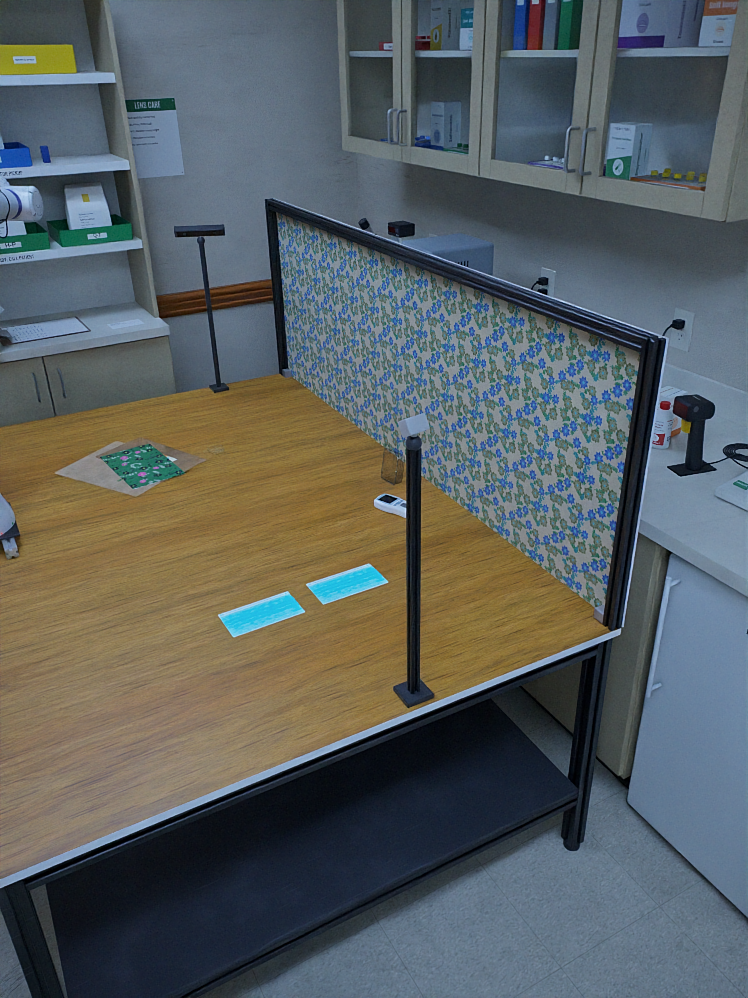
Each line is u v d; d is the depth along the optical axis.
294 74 3.498
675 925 1.980
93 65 3.123
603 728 2.228
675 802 2.061
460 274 1.979
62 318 3.334
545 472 1.923
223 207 3.580
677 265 2.364
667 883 2.076
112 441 2.741
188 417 2.907
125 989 1.639
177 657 1.762
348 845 1.912
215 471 2.532
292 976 1.890
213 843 1.925
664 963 1.902
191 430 2.807
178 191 3.463
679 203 1.896
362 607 1.903
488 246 2.763
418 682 1.623
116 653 1.779
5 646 1.809
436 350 2.221
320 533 2.196
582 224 2.648
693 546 1.757
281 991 1.862
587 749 1.981
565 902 2.035
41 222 3.253
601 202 2.555
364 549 2.122
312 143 3.655
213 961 1.682
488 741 2.183
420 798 2.025
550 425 1.862
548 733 2.524
